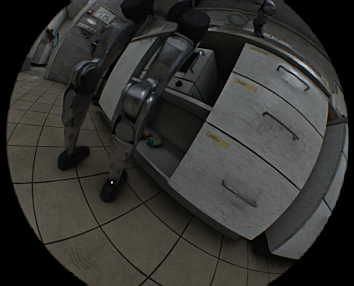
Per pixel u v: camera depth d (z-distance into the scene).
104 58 0.198
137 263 0.112
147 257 0.143
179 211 0.390
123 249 0.136
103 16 0.588
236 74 0.286
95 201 0.222
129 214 0.262
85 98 0.220
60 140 0.282
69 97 0.170
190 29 0.174
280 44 0.296
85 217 0.150
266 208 0.210
